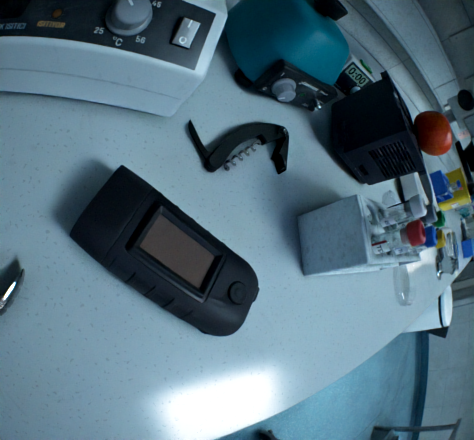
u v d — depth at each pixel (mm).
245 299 168
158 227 148
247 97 277
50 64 114
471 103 372
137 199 145
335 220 231
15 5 69
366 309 310
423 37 411
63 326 127
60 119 155
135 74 144
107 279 153
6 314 106
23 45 90
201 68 154
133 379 142
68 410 108
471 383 1827
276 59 239
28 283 121
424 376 2458
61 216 144
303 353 229
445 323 1343
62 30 99
